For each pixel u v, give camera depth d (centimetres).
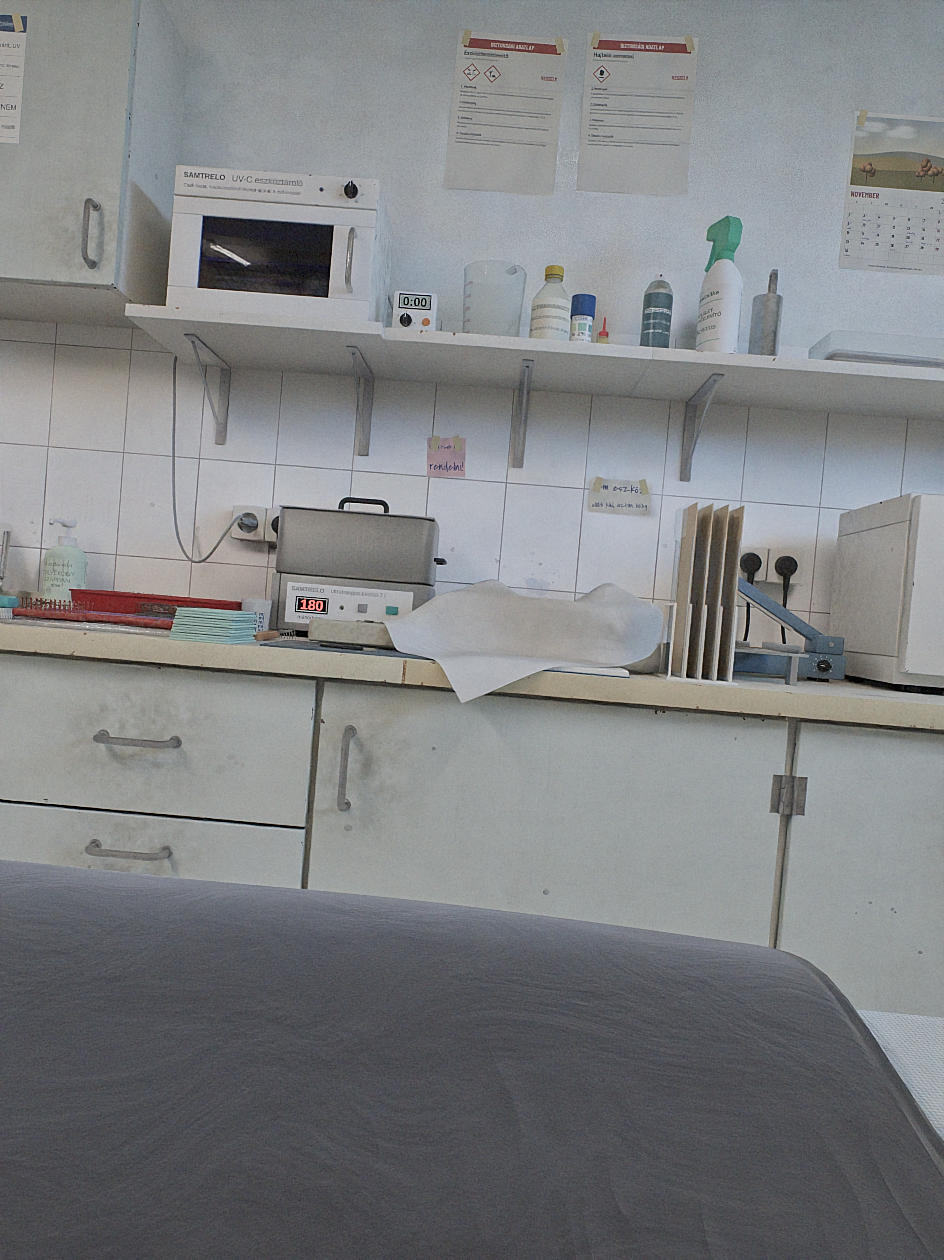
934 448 168.9
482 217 170.5
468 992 14.5
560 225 170.1
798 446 169.7
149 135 157.3
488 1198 10.1
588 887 115.2
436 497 172.0
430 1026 13.6
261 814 116.3
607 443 170.8
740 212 169.0
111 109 148.3
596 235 169.9
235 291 147.4
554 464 171.2
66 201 148.8
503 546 171.8
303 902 17.8
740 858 114.5
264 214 147.0
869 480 169.4
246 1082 11.9
